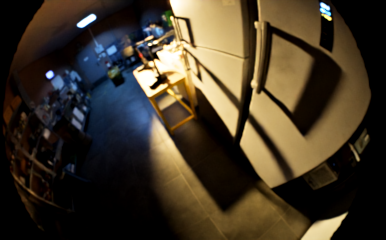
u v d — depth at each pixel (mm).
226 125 1187
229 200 1042
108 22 3368
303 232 408
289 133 509
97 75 4571
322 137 303
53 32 947
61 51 2639
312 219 455
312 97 304
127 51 4410
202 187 1211
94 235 818
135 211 1128
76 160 1777
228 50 599
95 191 1367
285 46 308
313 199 630
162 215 1067
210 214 991
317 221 346
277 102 505
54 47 1757
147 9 2558
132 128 2115
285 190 892
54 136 1660
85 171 1667
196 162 1432
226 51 618
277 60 383
